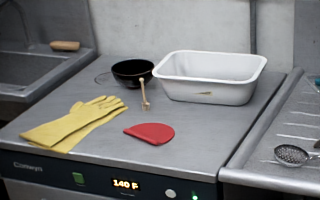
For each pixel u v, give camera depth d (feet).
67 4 6.444
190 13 6.092
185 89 5.510
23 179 5.421
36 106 5.719
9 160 5.329
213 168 4.678
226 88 5.369
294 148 4.590
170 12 6.163
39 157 5.171
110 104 5.593
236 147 4.958
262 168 4.511
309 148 4.717
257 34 5.979
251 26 5.868
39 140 5.076
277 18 5.806
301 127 4.998
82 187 5.214
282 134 4.899
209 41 6.210
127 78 5.765
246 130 5.158
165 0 6.100
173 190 4.859
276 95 5.406
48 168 5.216
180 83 5.467
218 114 5.414
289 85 5.565
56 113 5.578
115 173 4.970
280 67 6.111
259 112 5.422
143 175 4.873
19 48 6.791
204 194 4.768
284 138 4.863
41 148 5.078
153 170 4.783
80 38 6.655
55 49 6.698
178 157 4.836
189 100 5.609
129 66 6.086
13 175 5.435
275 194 6.603
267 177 4.312
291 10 5.710
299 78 5.762
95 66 6.450
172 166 4.729
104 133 5.221
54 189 5.363
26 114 5.590
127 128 5.276
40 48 6.761
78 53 6.584
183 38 6.294
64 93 5.928
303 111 5.230
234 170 4.400
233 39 6.103
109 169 4.966
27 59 6.698
